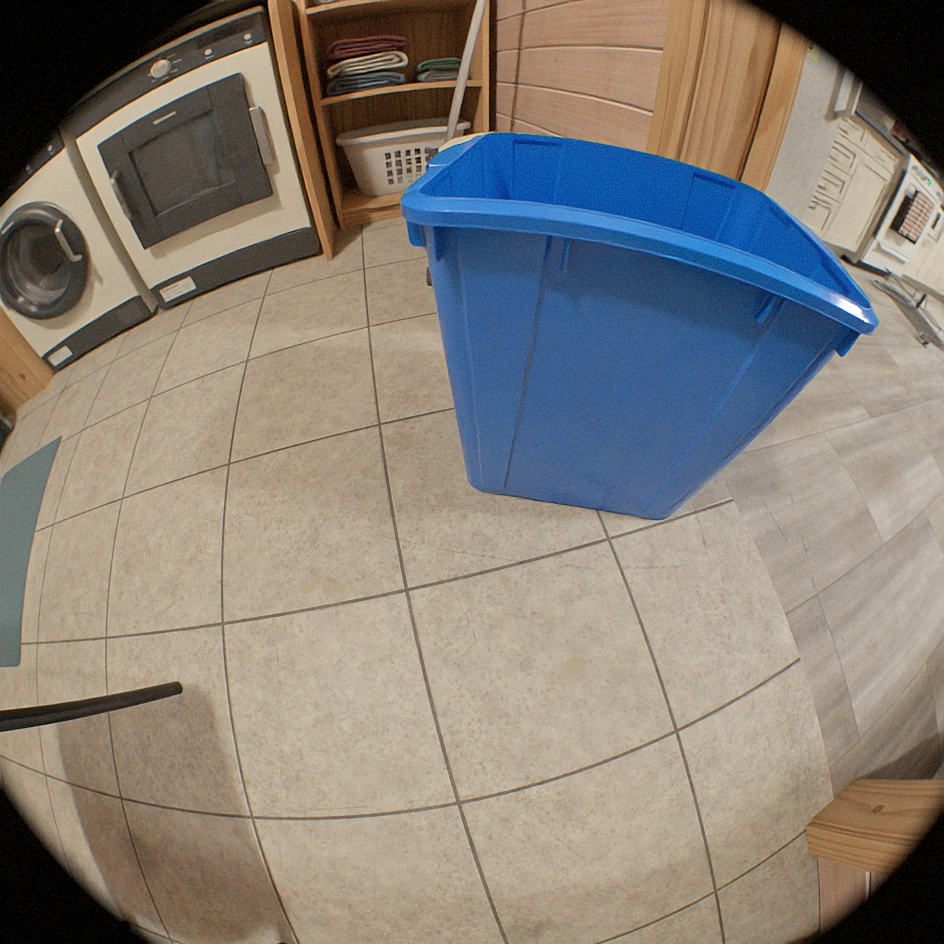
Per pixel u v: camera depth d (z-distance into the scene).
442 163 0.257
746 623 0.485
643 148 0.425
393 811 0.375
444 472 0.616
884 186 0.794
